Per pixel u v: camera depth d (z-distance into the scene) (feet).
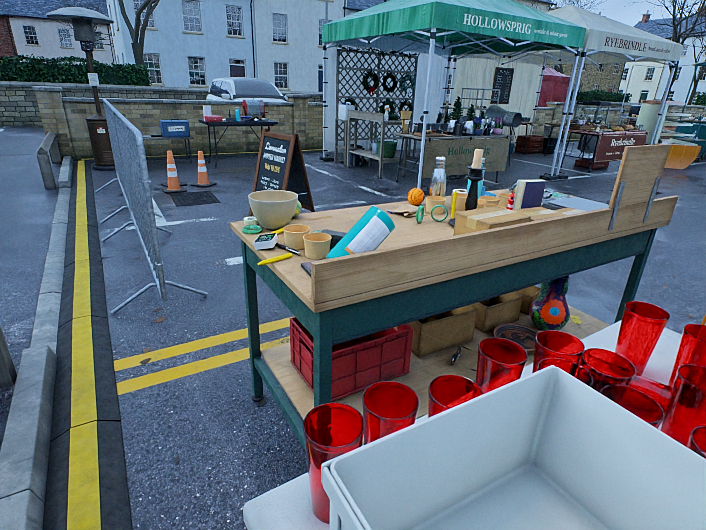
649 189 5.661
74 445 5.257
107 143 21.161
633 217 5.704
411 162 27.648
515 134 35.337
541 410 2.268
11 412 5.494
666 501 1.795
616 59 29.546
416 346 6.057
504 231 4.378
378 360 5.316
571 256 5.450
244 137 27.848
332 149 27.153
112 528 4.361
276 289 4.582
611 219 5.401
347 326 3.864
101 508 4.518
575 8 26.231
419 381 5.575
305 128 29.607
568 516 2.129
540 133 42.841
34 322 7.989
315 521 2.073
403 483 1.846
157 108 24.704
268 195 5.398
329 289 3.464
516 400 2.092
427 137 19.190
